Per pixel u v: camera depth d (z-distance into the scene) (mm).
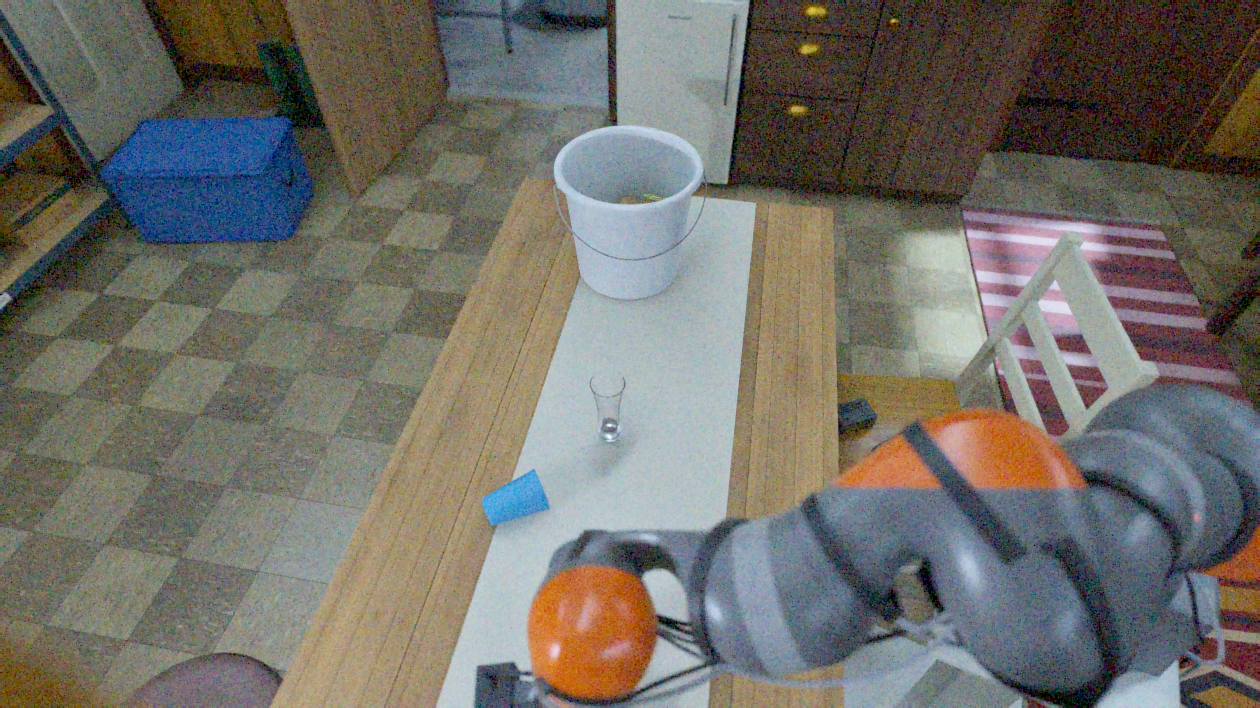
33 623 1831
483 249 2840
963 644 597
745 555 619
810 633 585
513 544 1173
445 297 2652
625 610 662
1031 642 521
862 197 3083
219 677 1264
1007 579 526
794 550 599
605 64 3901
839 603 581
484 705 815
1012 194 3101
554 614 660
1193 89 2987
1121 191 3119
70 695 112
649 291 1543
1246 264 2793
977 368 1699
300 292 2668
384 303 2630
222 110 3558
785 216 1773
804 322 1524
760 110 2815
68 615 1845
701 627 623
